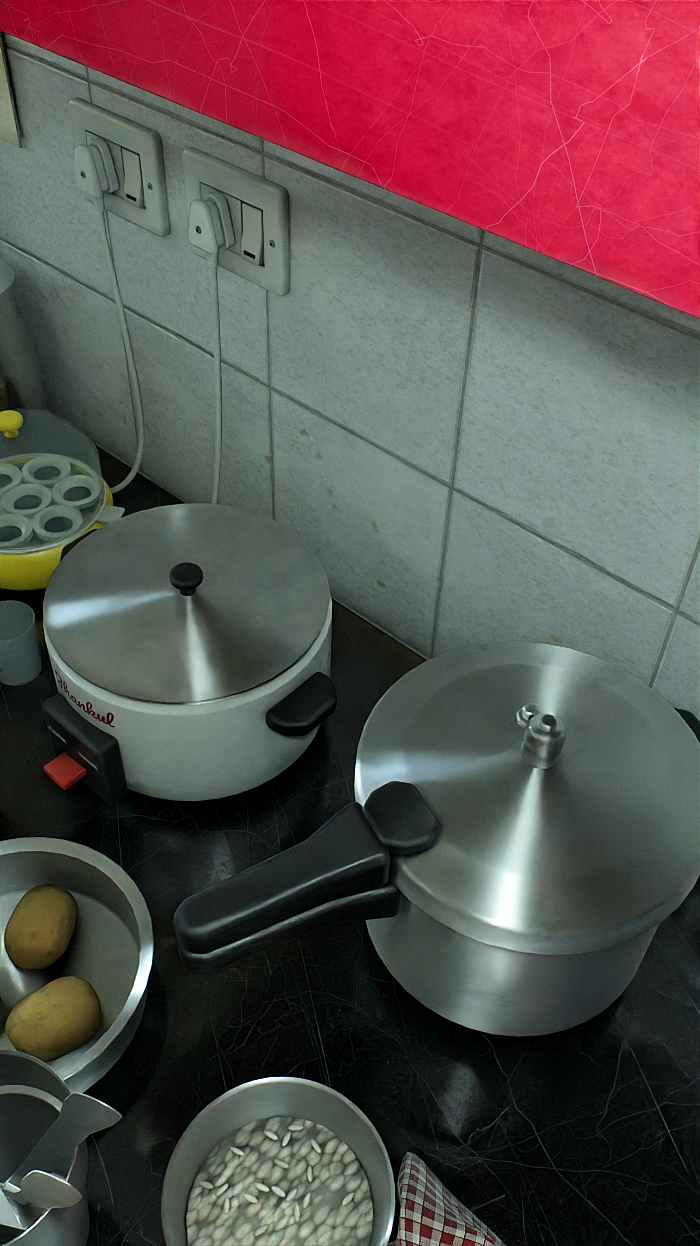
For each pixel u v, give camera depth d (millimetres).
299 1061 739
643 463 716
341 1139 681
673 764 683
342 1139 681
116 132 886
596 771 673
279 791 892
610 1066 743
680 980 788
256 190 812
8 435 984
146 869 838
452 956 672
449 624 951
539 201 277
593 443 736
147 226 925
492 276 718
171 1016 758
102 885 793
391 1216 620
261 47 312
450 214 298
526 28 255
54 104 936
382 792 652
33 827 861
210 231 837
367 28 284
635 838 643
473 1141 706
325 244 806
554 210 276
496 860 630
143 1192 679
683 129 243
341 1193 657
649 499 729
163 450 1121
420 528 908
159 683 778
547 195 275
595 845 638
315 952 795
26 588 1023
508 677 728
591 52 247
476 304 740
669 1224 675
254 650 802
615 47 243
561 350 712
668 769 679
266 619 824
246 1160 669
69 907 780
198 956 627
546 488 787
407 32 277
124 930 799
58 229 1035
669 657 794
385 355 826
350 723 944
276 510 1039
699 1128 716
